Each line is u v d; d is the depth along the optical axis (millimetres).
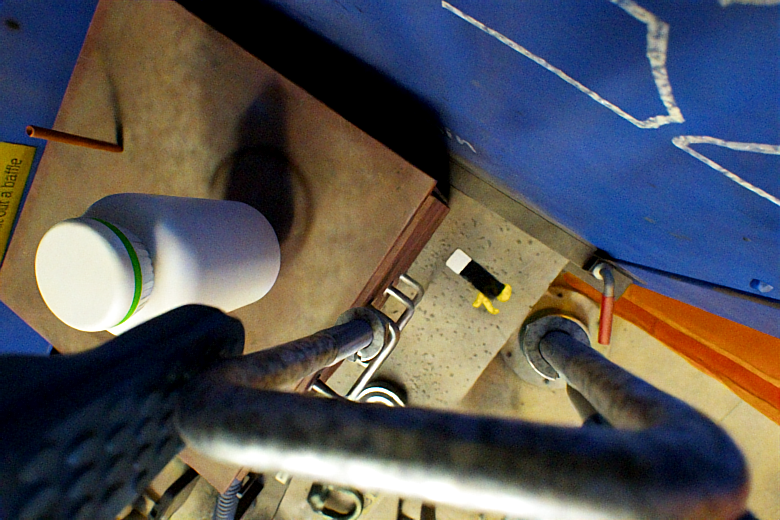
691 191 125
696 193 124
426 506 956
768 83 65
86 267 117
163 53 216
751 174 95
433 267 427
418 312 438
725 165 98
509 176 300
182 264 129
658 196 147
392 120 404
